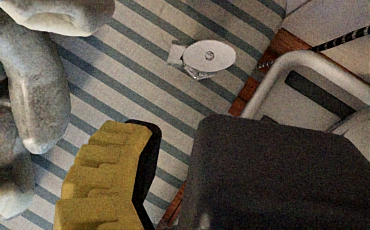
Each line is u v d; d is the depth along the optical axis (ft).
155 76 1.246
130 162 0.404
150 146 0.457
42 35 0.998
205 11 1.255
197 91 1.253
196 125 1.253
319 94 1.314
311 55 1.286
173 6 1.250
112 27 1.239
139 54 1.244
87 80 1.235
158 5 1.247
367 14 2.548
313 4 2.726
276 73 1.285
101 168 0.383
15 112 1.029
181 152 1.250
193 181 0.167
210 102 1.255
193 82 1.253
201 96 1.254
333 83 1.330
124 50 1.241
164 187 1.248
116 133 0.469
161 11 1.248
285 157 0.167
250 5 1.263
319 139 0.194
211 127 0.189
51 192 1.228
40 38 0.989
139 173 0.396
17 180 1.095
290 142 0.184
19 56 0.961
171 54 1.069
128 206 0.333
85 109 1.234
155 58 1.246
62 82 1.047
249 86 4.117
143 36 1.245
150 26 1.246
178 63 1.084
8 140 1.097
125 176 0.376
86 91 1.235
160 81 1.247
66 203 0.317
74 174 0.360
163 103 1.247
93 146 0.417
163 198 1.250
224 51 1.016
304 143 0.186
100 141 0.435
